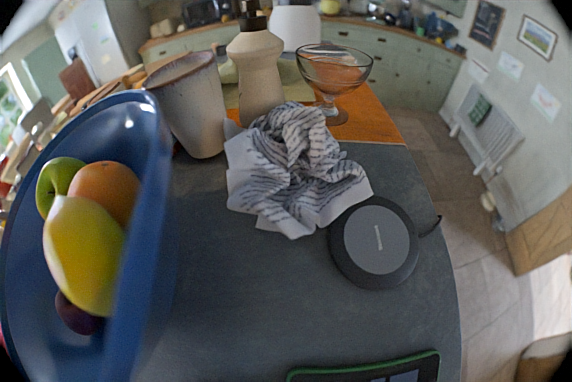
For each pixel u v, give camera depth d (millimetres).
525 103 610
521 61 473
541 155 546
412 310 131
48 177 77
